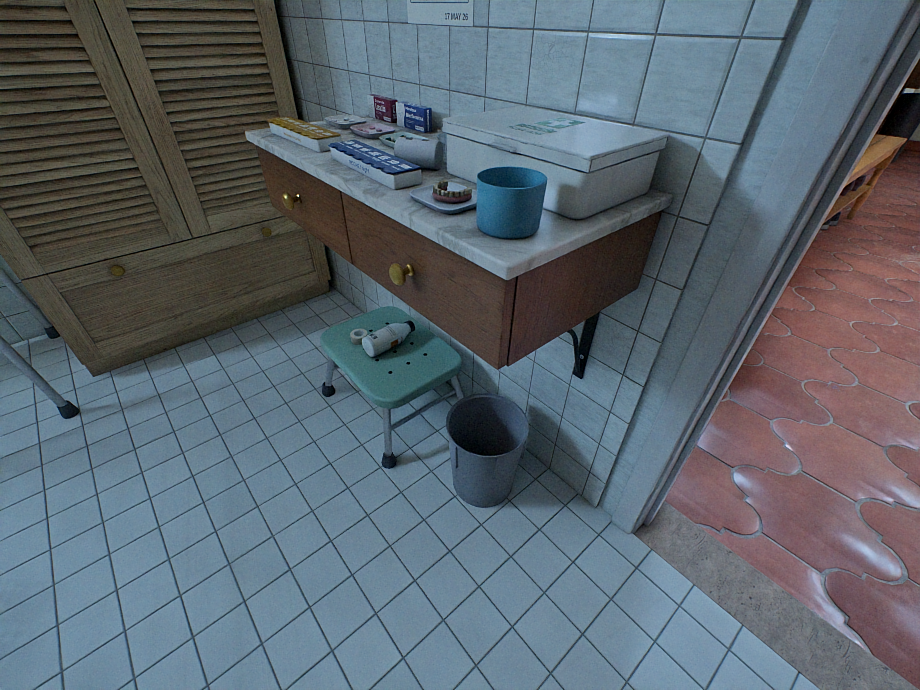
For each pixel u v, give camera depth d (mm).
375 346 1170
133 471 1185
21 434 1286
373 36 1032
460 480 1062
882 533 1062
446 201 591
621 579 969
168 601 929
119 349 1457
